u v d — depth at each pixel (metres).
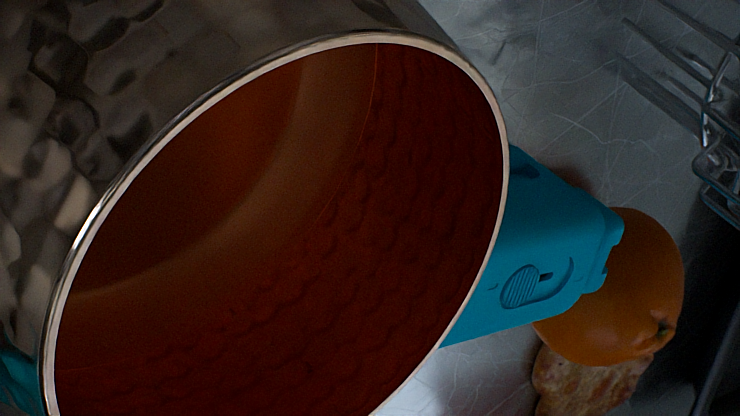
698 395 0.614
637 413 0.629
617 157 0.500
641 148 0.507
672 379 0.632
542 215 0.414
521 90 0.442
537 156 0.468
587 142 0.482
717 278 0.604
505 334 0.518
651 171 0.520
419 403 0.507
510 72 0.434
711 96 0.421
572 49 0.447
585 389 0.563
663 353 0.611
